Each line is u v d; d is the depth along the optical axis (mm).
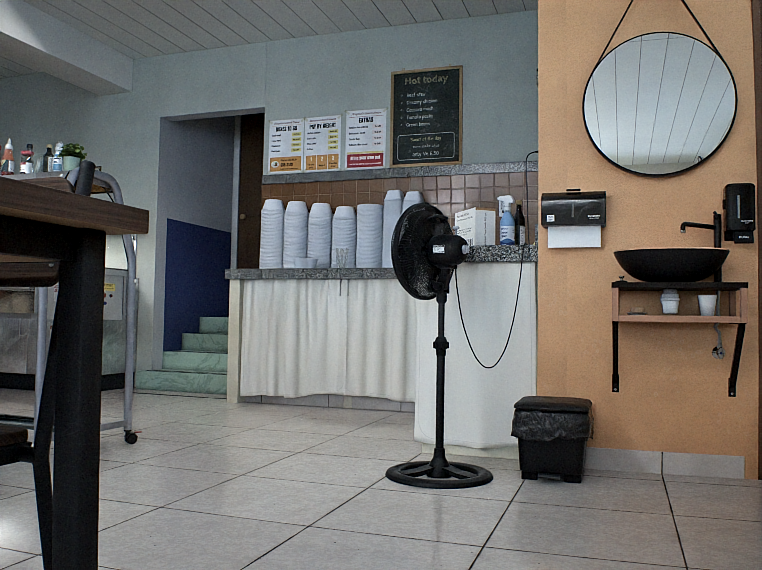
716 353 2810
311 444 3458
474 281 3234
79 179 1032
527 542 1970
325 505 2336
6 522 2038
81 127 6327
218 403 4992
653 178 2949
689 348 2872
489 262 3209
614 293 2692
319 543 1937
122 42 5791
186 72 5994
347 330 4828
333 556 1832
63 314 841
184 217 6406
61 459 832
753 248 2812
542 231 3086
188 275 6468
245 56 5816
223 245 7041
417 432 3291
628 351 2948
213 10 5168
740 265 2825
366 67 5472
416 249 2847
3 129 6633
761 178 2811
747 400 2791
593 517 2227
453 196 5195
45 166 3250
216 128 6909
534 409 2710
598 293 2998
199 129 6627
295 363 4919
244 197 7132
